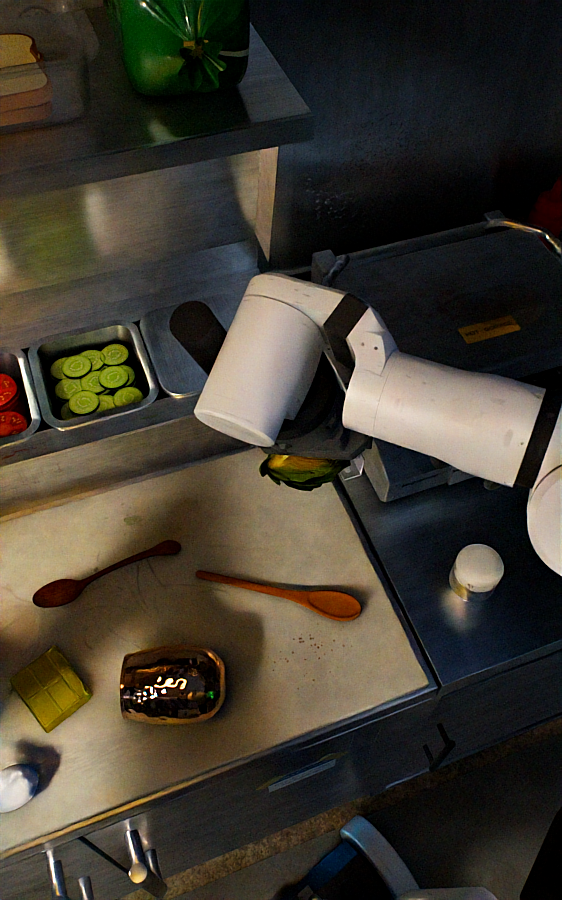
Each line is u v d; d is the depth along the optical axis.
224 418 0.537
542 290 1.099
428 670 0.956
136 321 1.136
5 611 0.971
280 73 0.765
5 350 1.088
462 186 1.246
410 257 1.131
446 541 1.063
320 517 1.065
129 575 1.005
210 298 1.157
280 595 0.985
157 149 0.691
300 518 1.063
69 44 0.785
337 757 1.044
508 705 1.347
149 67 0.687
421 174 1.193
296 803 1.236
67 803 0.844
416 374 0.519
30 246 1.004
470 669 0.958
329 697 0.921
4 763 0.866
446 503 1.099
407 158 1.158
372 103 1.058
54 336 1.107
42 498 1.063
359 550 1.037
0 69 0.698
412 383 0.516
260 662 0.943
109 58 0.772
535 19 1.047
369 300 1.076
